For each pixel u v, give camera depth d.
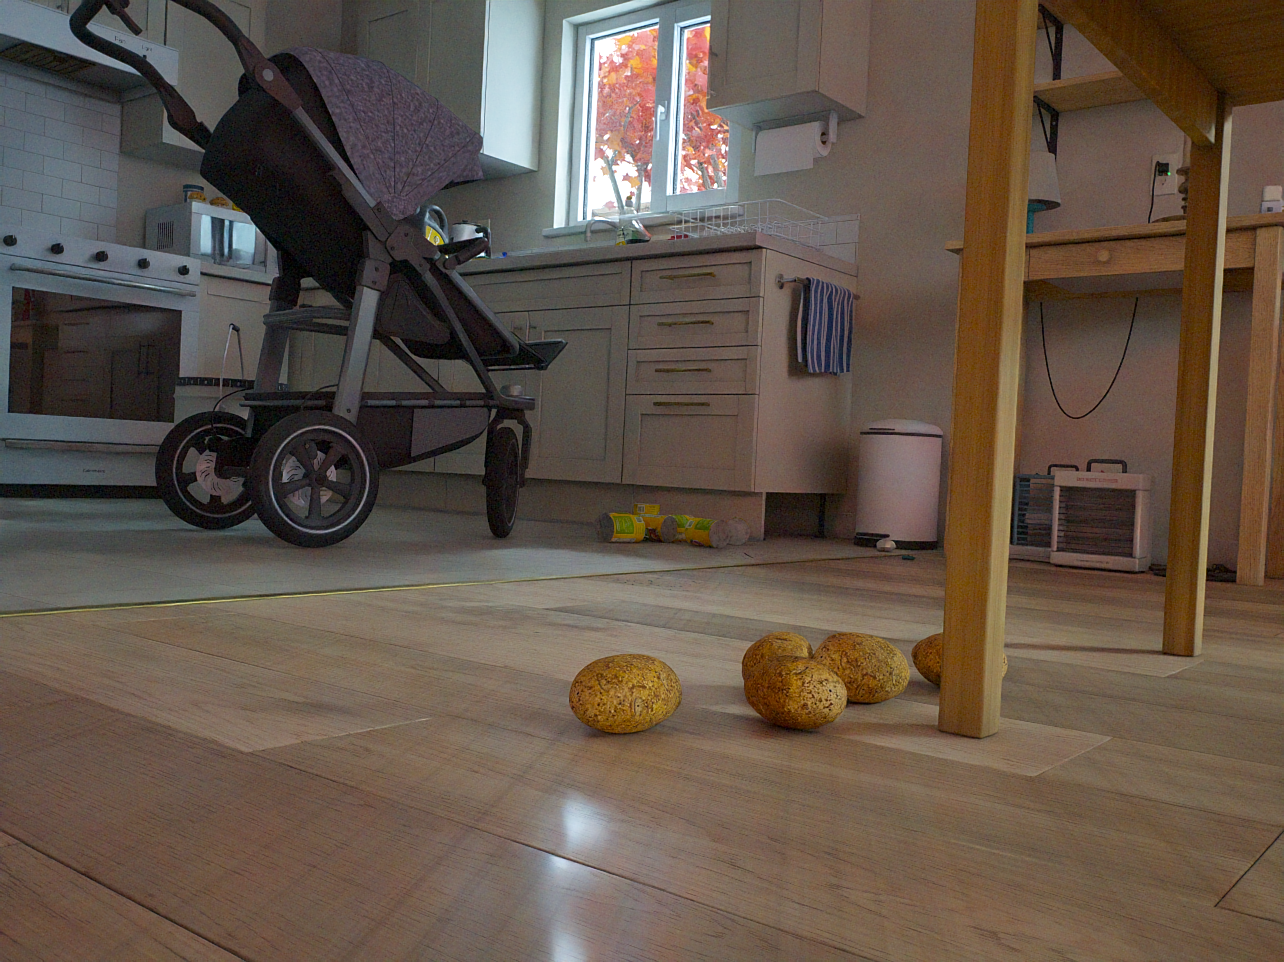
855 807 0.760
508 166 4.771
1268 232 2.716
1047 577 2.695
